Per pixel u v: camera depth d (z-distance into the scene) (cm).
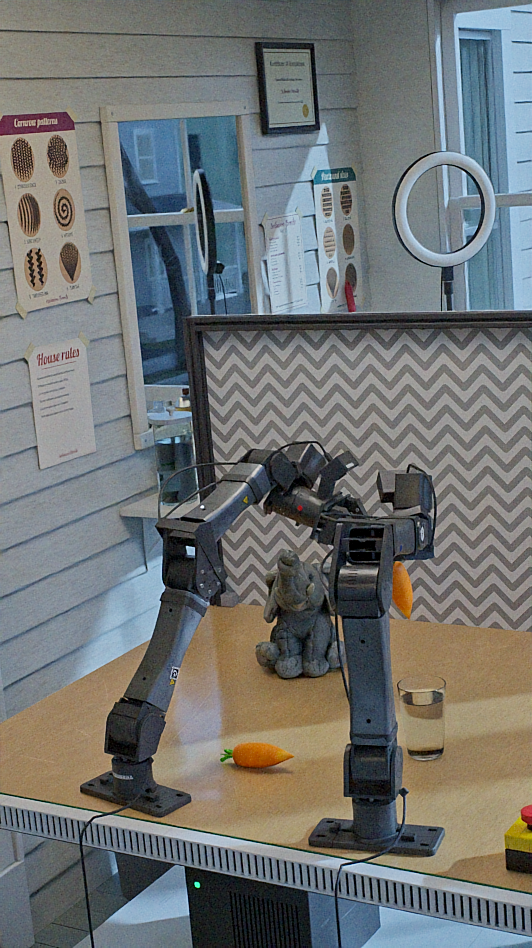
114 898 365.1
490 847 214.9
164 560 248.5
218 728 267.2
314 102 447.5
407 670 287.9
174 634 243.0
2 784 251.0
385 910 302.5
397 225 426.5
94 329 361.9
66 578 357.2
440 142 464.8
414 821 224.9
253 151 423.2
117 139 362.5
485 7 455.3
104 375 365.9
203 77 399.8
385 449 310.8
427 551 241.3
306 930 271.5
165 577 248.5
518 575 302.1
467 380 298.0
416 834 217.3
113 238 366.0
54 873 356.6
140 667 243.4
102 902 363.6
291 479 262.2
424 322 297.2
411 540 230.1
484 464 300.3
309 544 325.5
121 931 303.0
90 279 359.3
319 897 273.2
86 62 355.3
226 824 229.2
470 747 249.9
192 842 225.4
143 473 382.3
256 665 297.7
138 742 236.7
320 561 325.0
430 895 206.1
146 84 377.4
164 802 236.3
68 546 356.9
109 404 368.6
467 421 300.0
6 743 268.6
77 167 353.3
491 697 270.9
